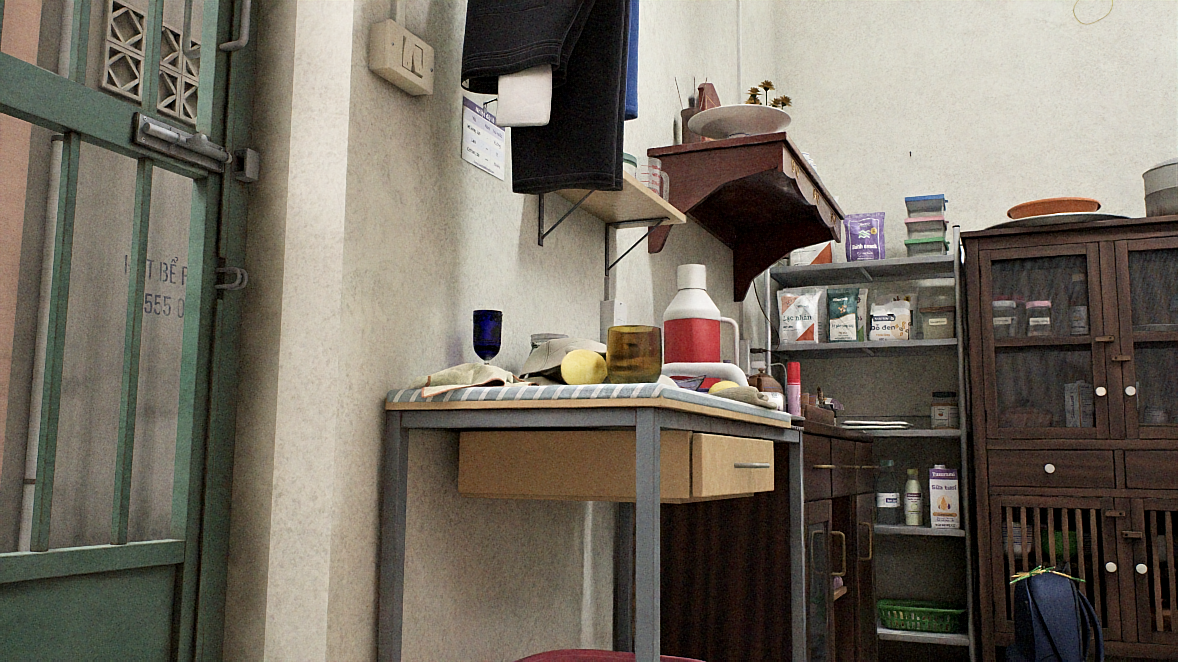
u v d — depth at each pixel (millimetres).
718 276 3184
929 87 3838
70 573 1196
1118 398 3043
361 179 1455
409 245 1563
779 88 4083
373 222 1478
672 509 2325
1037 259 3560
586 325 2192
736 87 3498
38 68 1186
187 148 1373
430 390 1421
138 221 1326
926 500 3658
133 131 1307
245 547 1413
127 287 4253
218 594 1400
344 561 1382
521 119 1473
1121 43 3582
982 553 3141
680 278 2449
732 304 3326
